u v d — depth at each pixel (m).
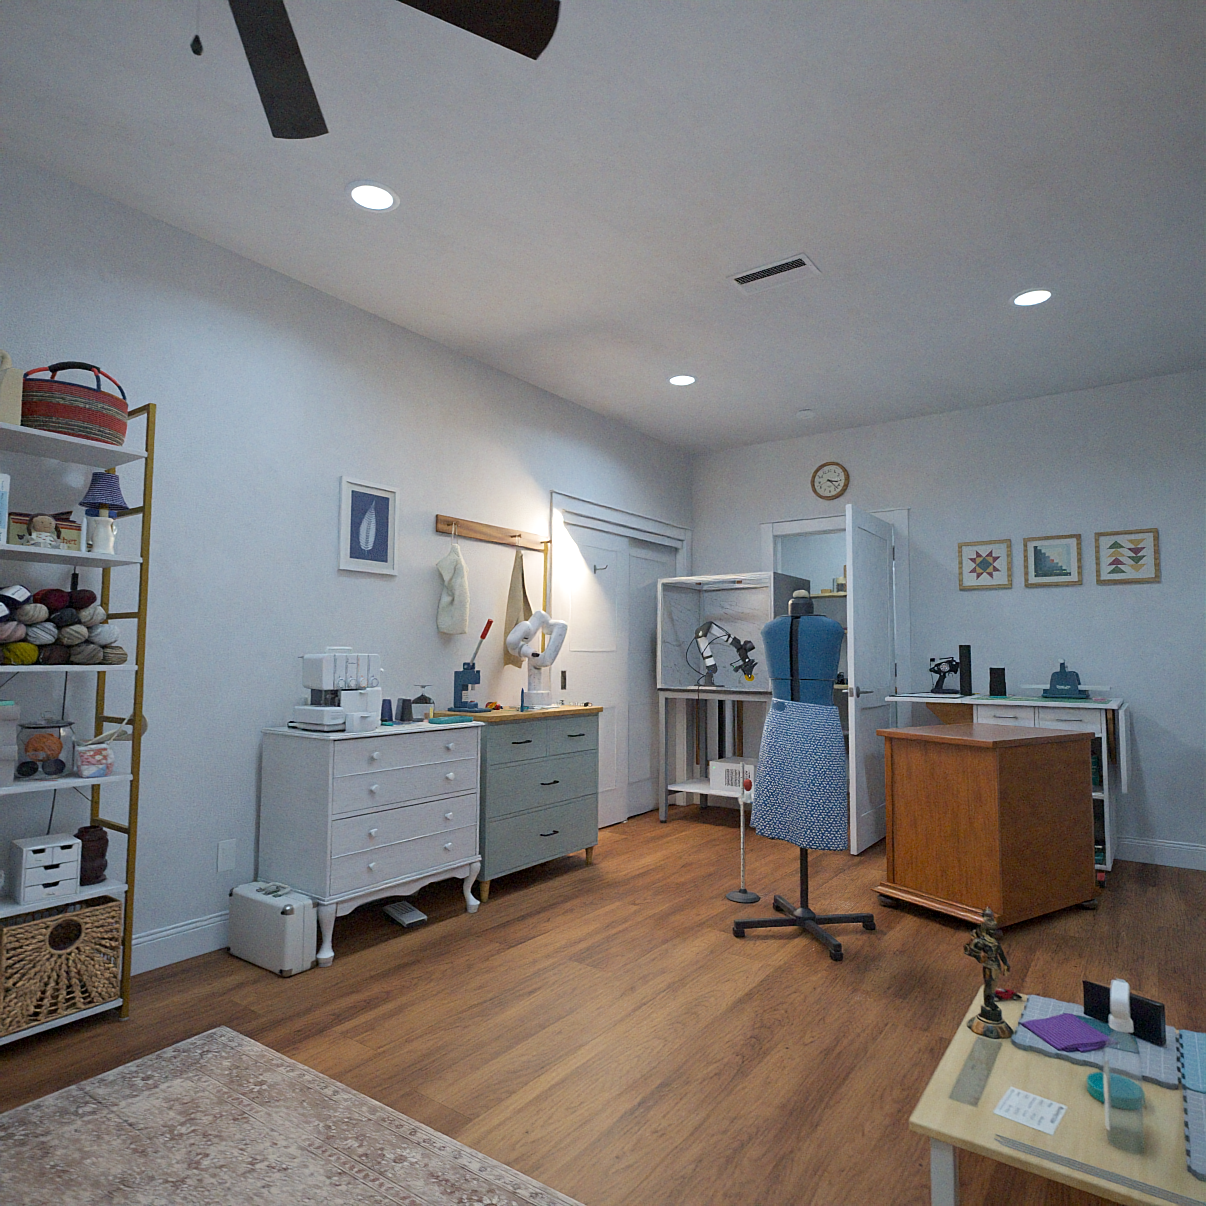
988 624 4.821
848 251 3.059
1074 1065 1.631
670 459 5.862
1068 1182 1.285
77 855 2.280
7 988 2.172
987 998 1.796
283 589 3.222
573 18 1.951
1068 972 2.770
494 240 2.995
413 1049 2.199
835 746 3.078
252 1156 1.716
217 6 1.922
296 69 1.716
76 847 2.279
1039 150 2.446
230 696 3.023
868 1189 1.630
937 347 3.995
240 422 3.093
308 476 3.335
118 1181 1.632
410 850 3.112
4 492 2.177
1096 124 2.325
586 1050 2.199
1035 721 3.961
